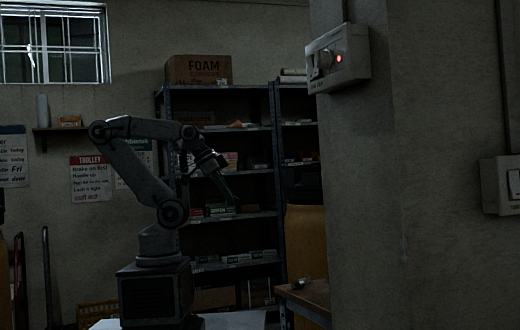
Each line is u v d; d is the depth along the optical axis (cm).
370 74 77.3
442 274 74.6
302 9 474.9
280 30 466.2
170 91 409.4
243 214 407.9
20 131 387.5
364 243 82.0
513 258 79.3
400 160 72.9
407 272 72.5
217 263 403.7
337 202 89.3
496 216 78.5
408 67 74.0
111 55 413.5
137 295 134.8
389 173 74.7
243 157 429.1
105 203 407.1
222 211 402.7
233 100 447.8
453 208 75.7
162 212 140.9
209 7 443.8
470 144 77.3
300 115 469.7
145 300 134.7
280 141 412.4
